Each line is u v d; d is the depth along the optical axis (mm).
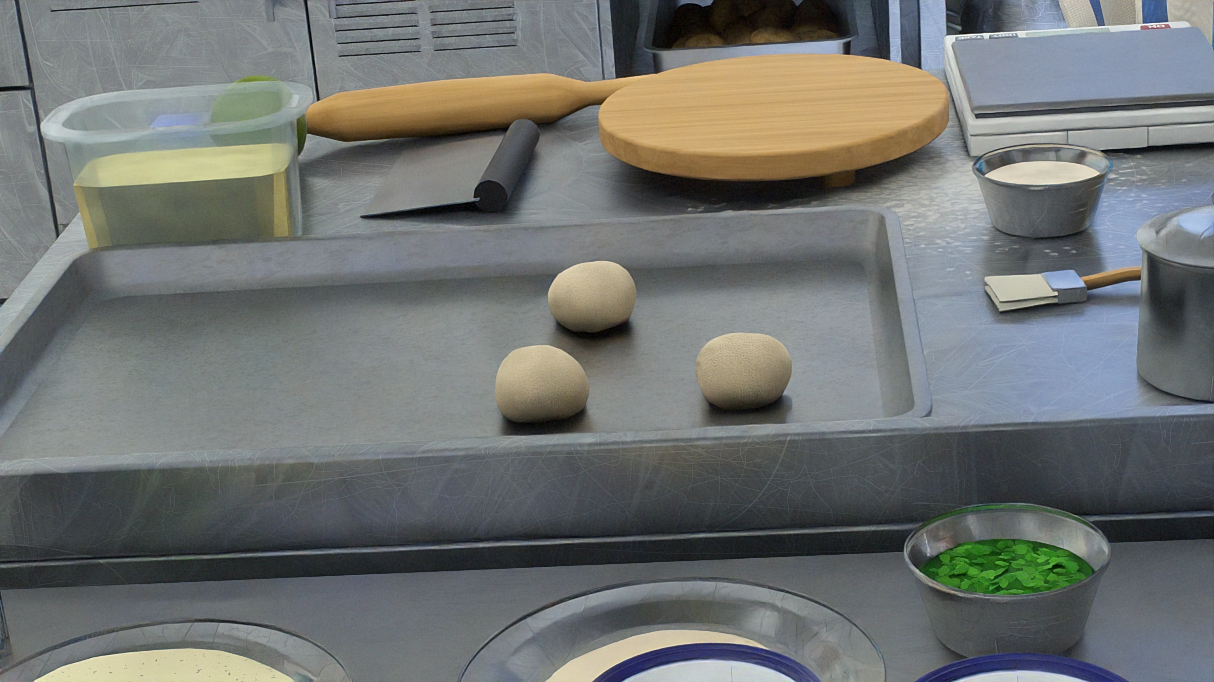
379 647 1036
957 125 1694
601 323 1351
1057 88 1622
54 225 3586
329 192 1661
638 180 1632
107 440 1268
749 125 1597
